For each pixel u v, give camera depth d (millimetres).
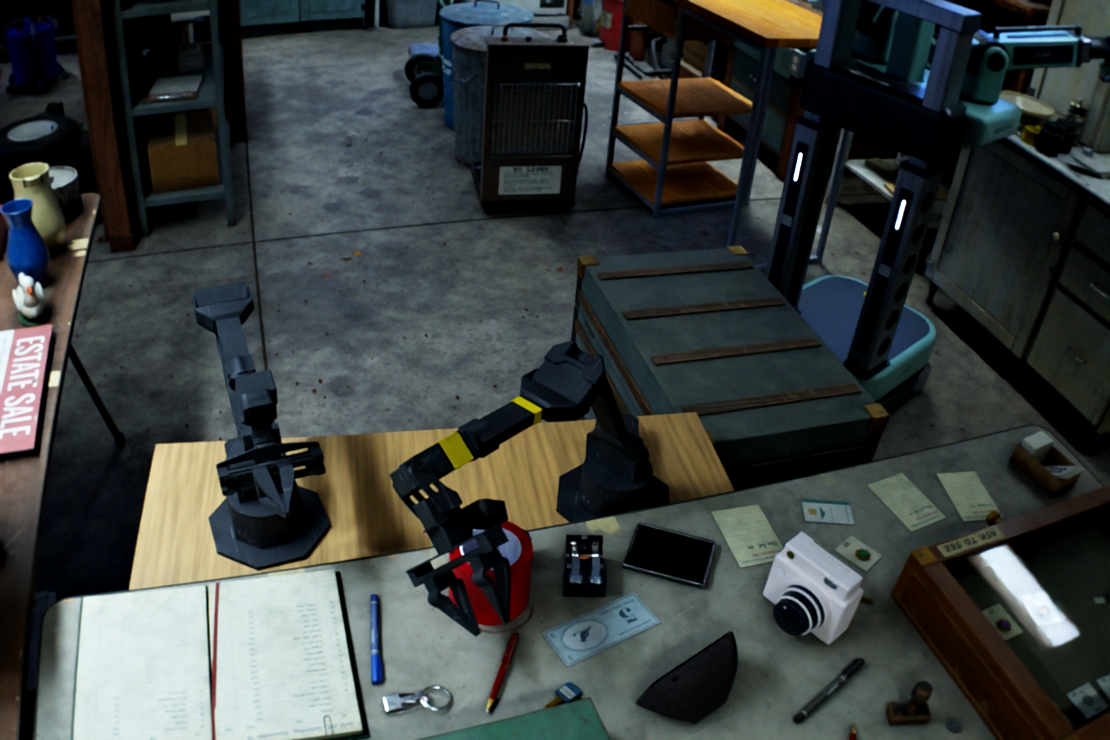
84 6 2876
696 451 1819
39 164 1927
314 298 3271
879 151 4528
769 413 2070
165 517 1552
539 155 3793
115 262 3394
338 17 6078
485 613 1236
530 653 1218
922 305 3565
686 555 1372
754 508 1481
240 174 4106
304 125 4639
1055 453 1599
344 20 6170
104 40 2977
